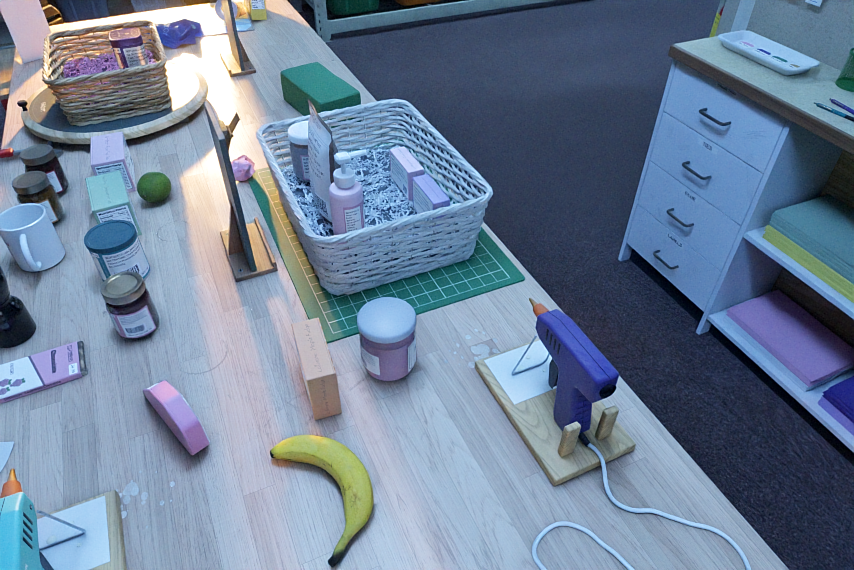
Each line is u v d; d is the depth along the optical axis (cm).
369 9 436.1
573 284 241.3
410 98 363.8
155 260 110.8
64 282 106.1
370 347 85.8
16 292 104.1
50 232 106.6
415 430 84.1
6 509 57.9
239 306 102.0
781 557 160.7
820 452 184.8
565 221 272.6
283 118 152.1
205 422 84.8
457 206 99.5
